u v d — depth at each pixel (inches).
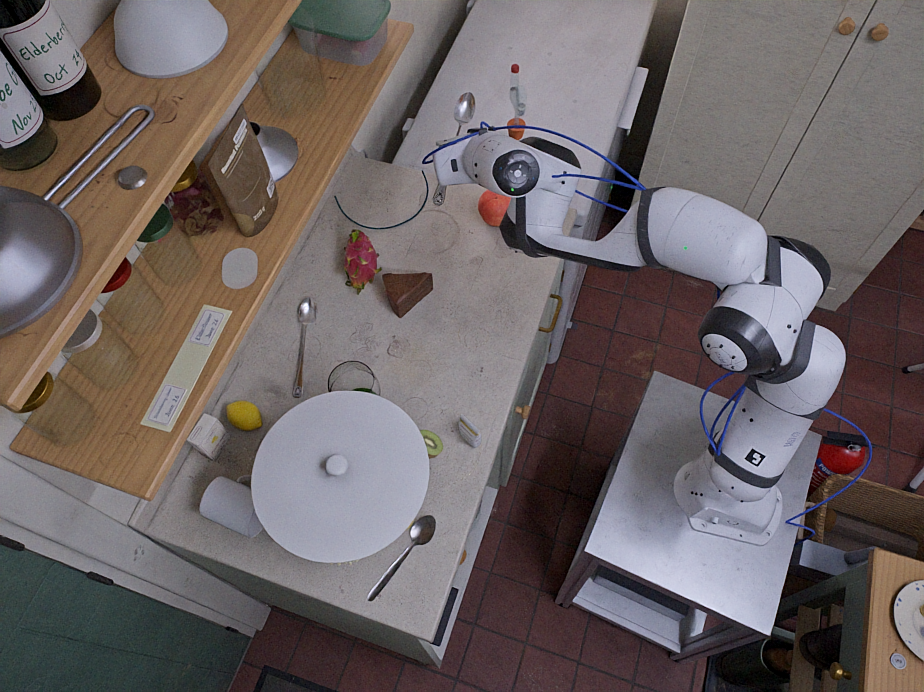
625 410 93.13
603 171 74.69
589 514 86.73
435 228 64.05
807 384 38.15
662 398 63.65
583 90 74.56
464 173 46.00
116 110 32.35
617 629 80.31
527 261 61.95
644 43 79.01
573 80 75.34
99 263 28.21
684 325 98.89
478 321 59.22
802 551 61.56
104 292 36.71
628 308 100.53
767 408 41.47
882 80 67.76
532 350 65.45
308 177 45.63
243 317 40.70
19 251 26.02
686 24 69.36
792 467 60.16
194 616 65.11
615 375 95.62
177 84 33.03
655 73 95.74
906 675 46.10
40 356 26.30
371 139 73.81
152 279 42.22
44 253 26.74
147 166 30.62
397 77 75.95
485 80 75.82
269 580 49.81
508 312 59.53
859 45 65.36
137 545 50.95
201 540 51.25
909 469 87.92
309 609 62.51
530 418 93.04
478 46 78.45
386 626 49.19
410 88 80.59
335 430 43.78
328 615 60.67
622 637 79.89
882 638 47.21
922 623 47.38
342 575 49.71
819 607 61.18
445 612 76.25
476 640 80.29
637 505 59.10
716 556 56.88
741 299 36.94
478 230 63.77
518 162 40.95
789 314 36.60
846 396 92.89
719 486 46.37
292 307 60.55
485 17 80.76
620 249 40.30
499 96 74.59
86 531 44.76
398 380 56.86
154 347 39.96
